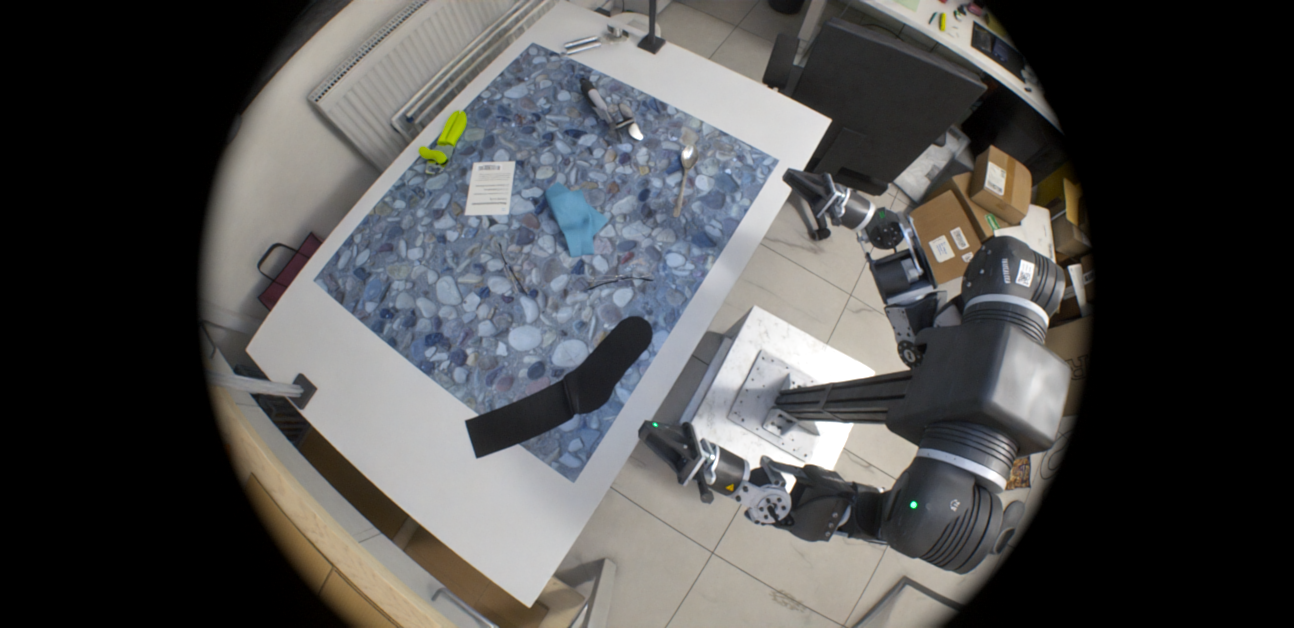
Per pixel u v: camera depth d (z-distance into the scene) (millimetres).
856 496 513
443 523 701
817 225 1673
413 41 1193
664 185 916
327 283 841
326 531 599
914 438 441
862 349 1587
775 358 1095
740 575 1340
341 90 1072
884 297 627
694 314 826
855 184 1334
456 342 804
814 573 1338
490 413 761
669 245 871
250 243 1129
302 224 1290
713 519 1399
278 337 802
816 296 1654
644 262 859
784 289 1662
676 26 2120
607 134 958
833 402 733
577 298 834
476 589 1144
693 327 818
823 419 827
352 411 759
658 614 1299
